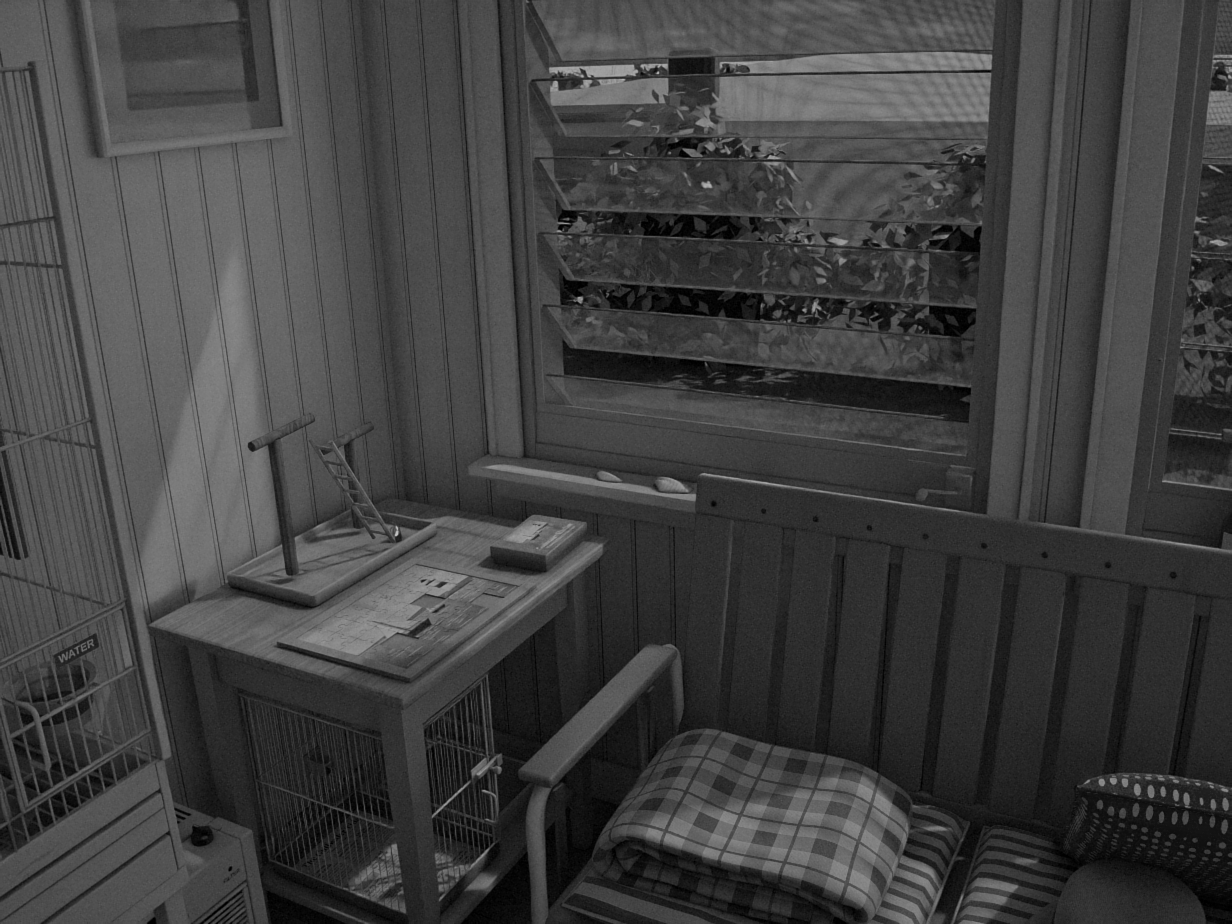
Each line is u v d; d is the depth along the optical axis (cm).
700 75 185.5
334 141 209.8
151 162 174.4
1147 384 166.4
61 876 109.2
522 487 225.4
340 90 209.3
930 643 173.1
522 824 212.3
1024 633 166.4
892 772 178.0
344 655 167.4
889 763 178.1
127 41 166.5
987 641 169.1
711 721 191.9
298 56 198.7
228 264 191.2
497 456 225.3
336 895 193.0
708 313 559.5
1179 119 153.7
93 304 168.6
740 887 150.5
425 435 235.2
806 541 180.8
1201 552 153.9
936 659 196.3
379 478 234.6
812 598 181.3
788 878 145.7
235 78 185.8
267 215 197.5
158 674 188.9
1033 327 169.8
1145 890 133.9
